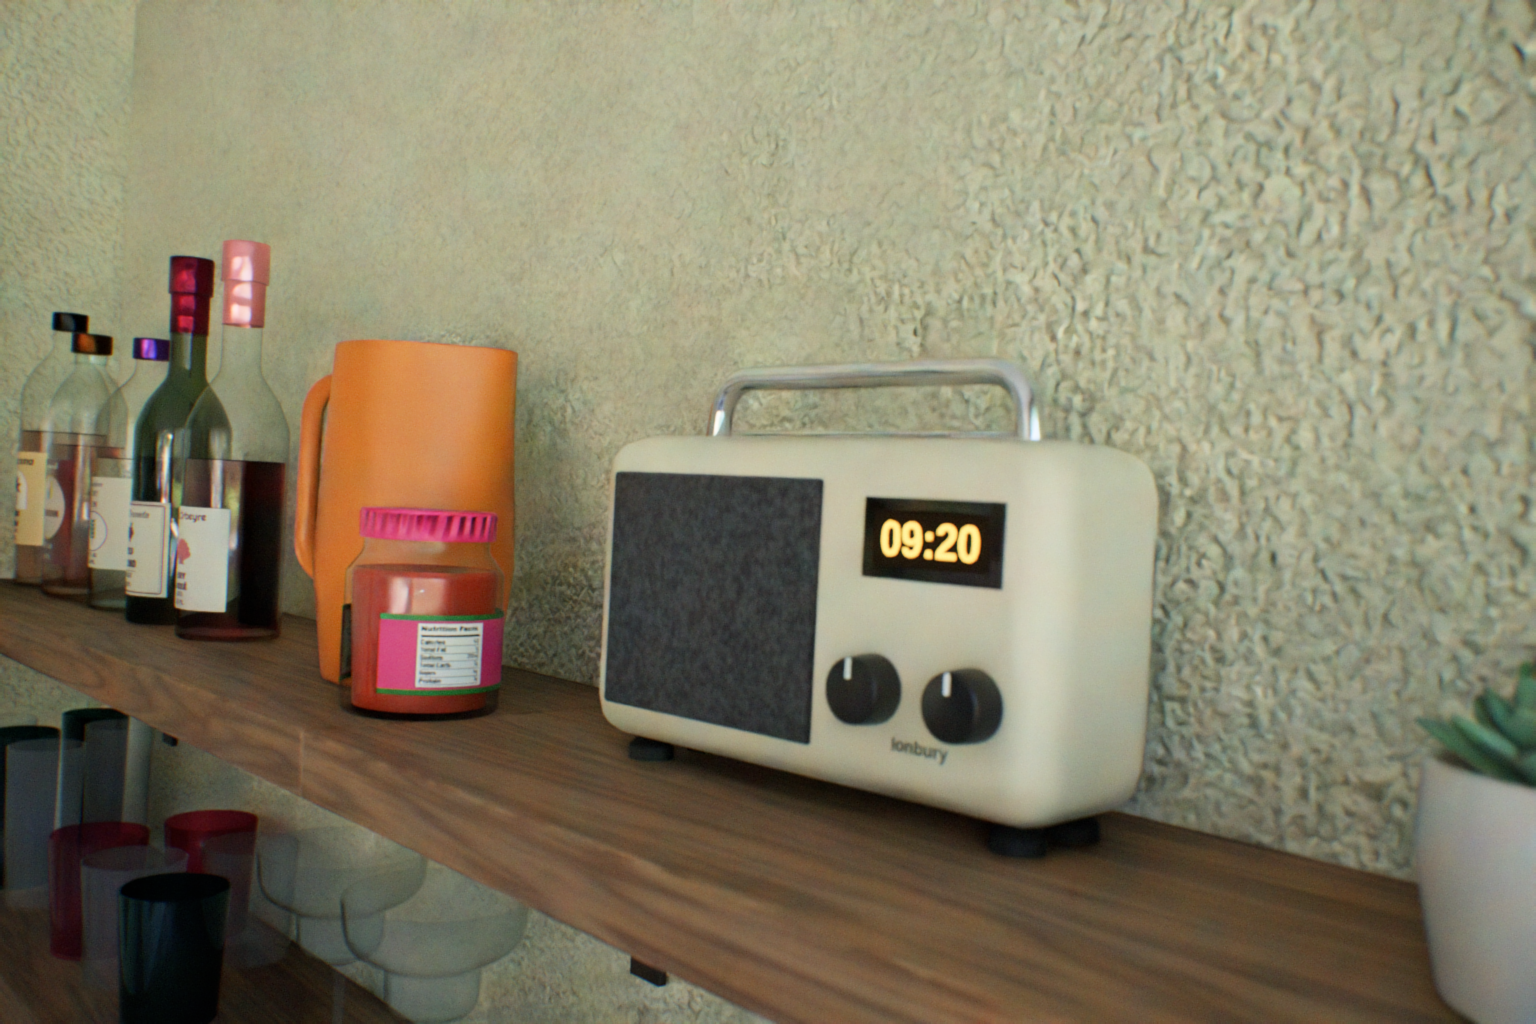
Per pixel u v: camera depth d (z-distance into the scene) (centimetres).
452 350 82.5
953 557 50.9
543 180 96.5
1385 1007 36.7
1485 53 49.5
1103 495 50.1
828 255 74.7
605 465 89.7
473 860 55.7
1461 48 50.2
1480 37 49.7
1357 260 52.8
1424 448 50.7
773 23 78.7
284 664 91.7
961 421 67.3
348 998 109.9
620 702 63.9
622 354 88.7
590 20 92.7
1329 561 53.2
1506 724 36.4
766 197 78.7
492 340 101.0
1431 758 37.3
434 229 108.2
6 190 157.7
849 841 51.7
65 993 107.8
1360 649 52.2
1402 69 51.7
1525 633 47.9
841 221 74.0
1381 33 52.4
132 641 99.6
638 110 88.2
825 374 60.7
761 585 57.7
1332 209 53.6
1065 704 49.2
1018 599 49.1
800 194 76.5
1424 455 50.7
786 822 54.2
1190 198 58.3
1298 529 54.2
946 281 68.3
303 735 68.7
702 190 83.1
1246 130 56.4
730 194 81.1
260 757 72.4
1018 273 65.0
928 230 69.3
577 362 92.6
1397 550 51.3
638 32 88.5
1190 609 57.7
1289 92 55.1
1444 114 50.5
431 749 65.2
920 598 52.0
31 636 106.5
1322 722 53.3
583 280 92.3
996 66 66.4
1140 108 60.2
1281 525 54.8
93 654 94.6
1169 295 58.9
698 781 61.1
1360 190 52.8
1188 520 57.9
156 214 158.2
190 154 150.3
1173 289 58.7
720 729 59.6
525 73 98.7
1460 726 36.3
